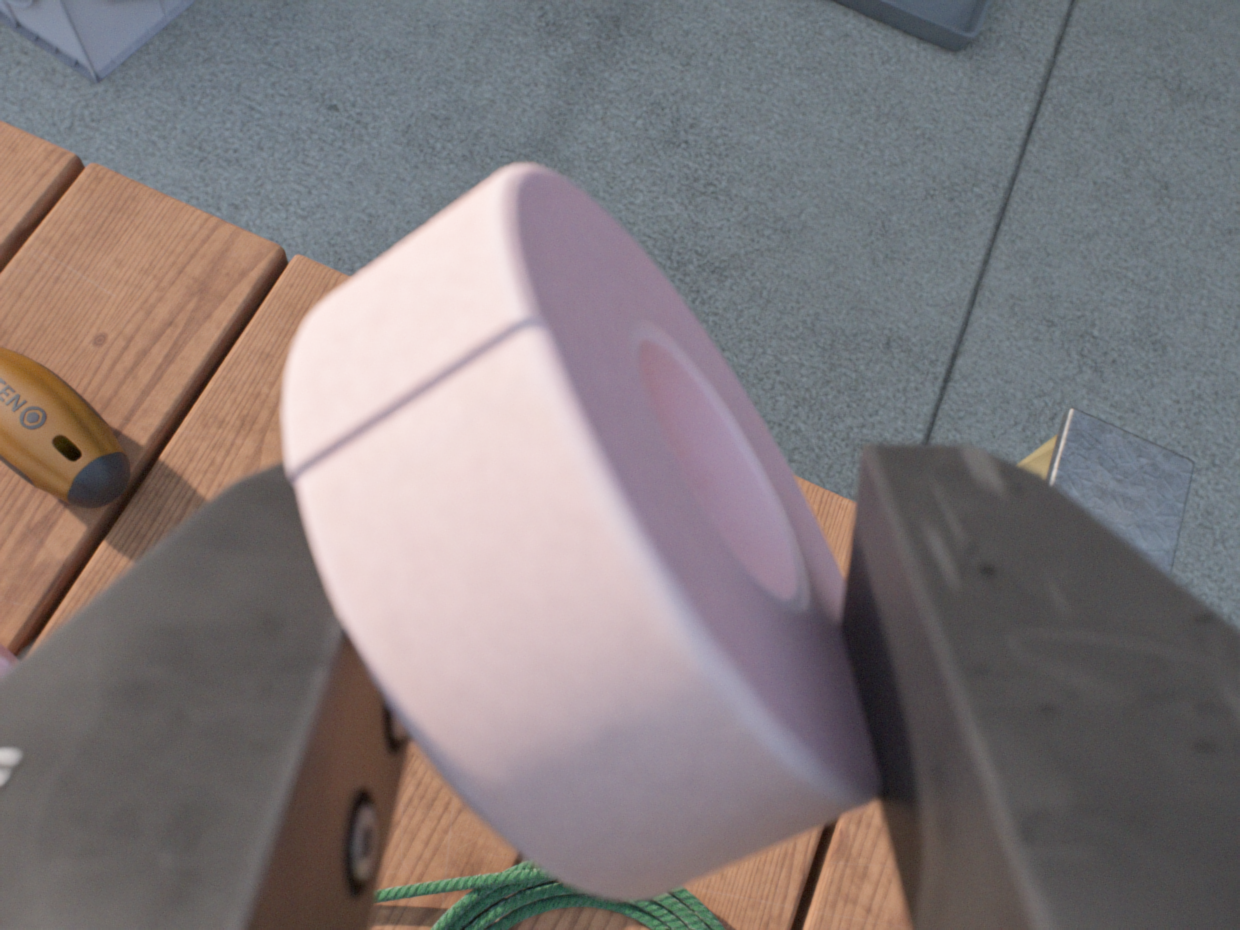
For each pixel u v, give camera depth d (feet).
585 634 0.243
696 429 0.389
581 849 0.273
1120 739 0.224
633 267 0.375
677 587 0.240
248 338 1.334
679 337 0.382
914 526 0.290
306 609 0.265
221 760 0.224
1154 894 0.193
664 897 1.118
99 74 4.842
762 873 1.177
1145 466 2.603
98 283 1.335
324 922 0.240
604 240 0.356
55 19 4.619
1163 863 0.199
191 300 1.343
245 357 1.324
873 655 0.315
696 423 0.388
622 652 0.242
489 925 1.123
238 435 1.285
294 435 0.276
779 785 0.263
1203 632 0.253
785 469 0.432
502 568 0.245
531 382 0.246
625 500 0.239
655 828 0.270
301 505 0.305
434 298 0.269
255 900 0.197
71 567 1.209
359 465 0.264
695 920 1.114
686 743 0.251
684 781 0.259
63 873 0.202
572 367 0.254
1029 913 0.192
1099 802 0.211
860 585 0.332
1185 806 0.210
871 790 0.297
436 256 0.281
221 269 1.364
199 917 0.193
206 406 1.293
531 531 0.242
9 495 1.223
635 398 0.288
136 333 1.317
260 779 0.220
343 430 0.266
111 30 4.769
